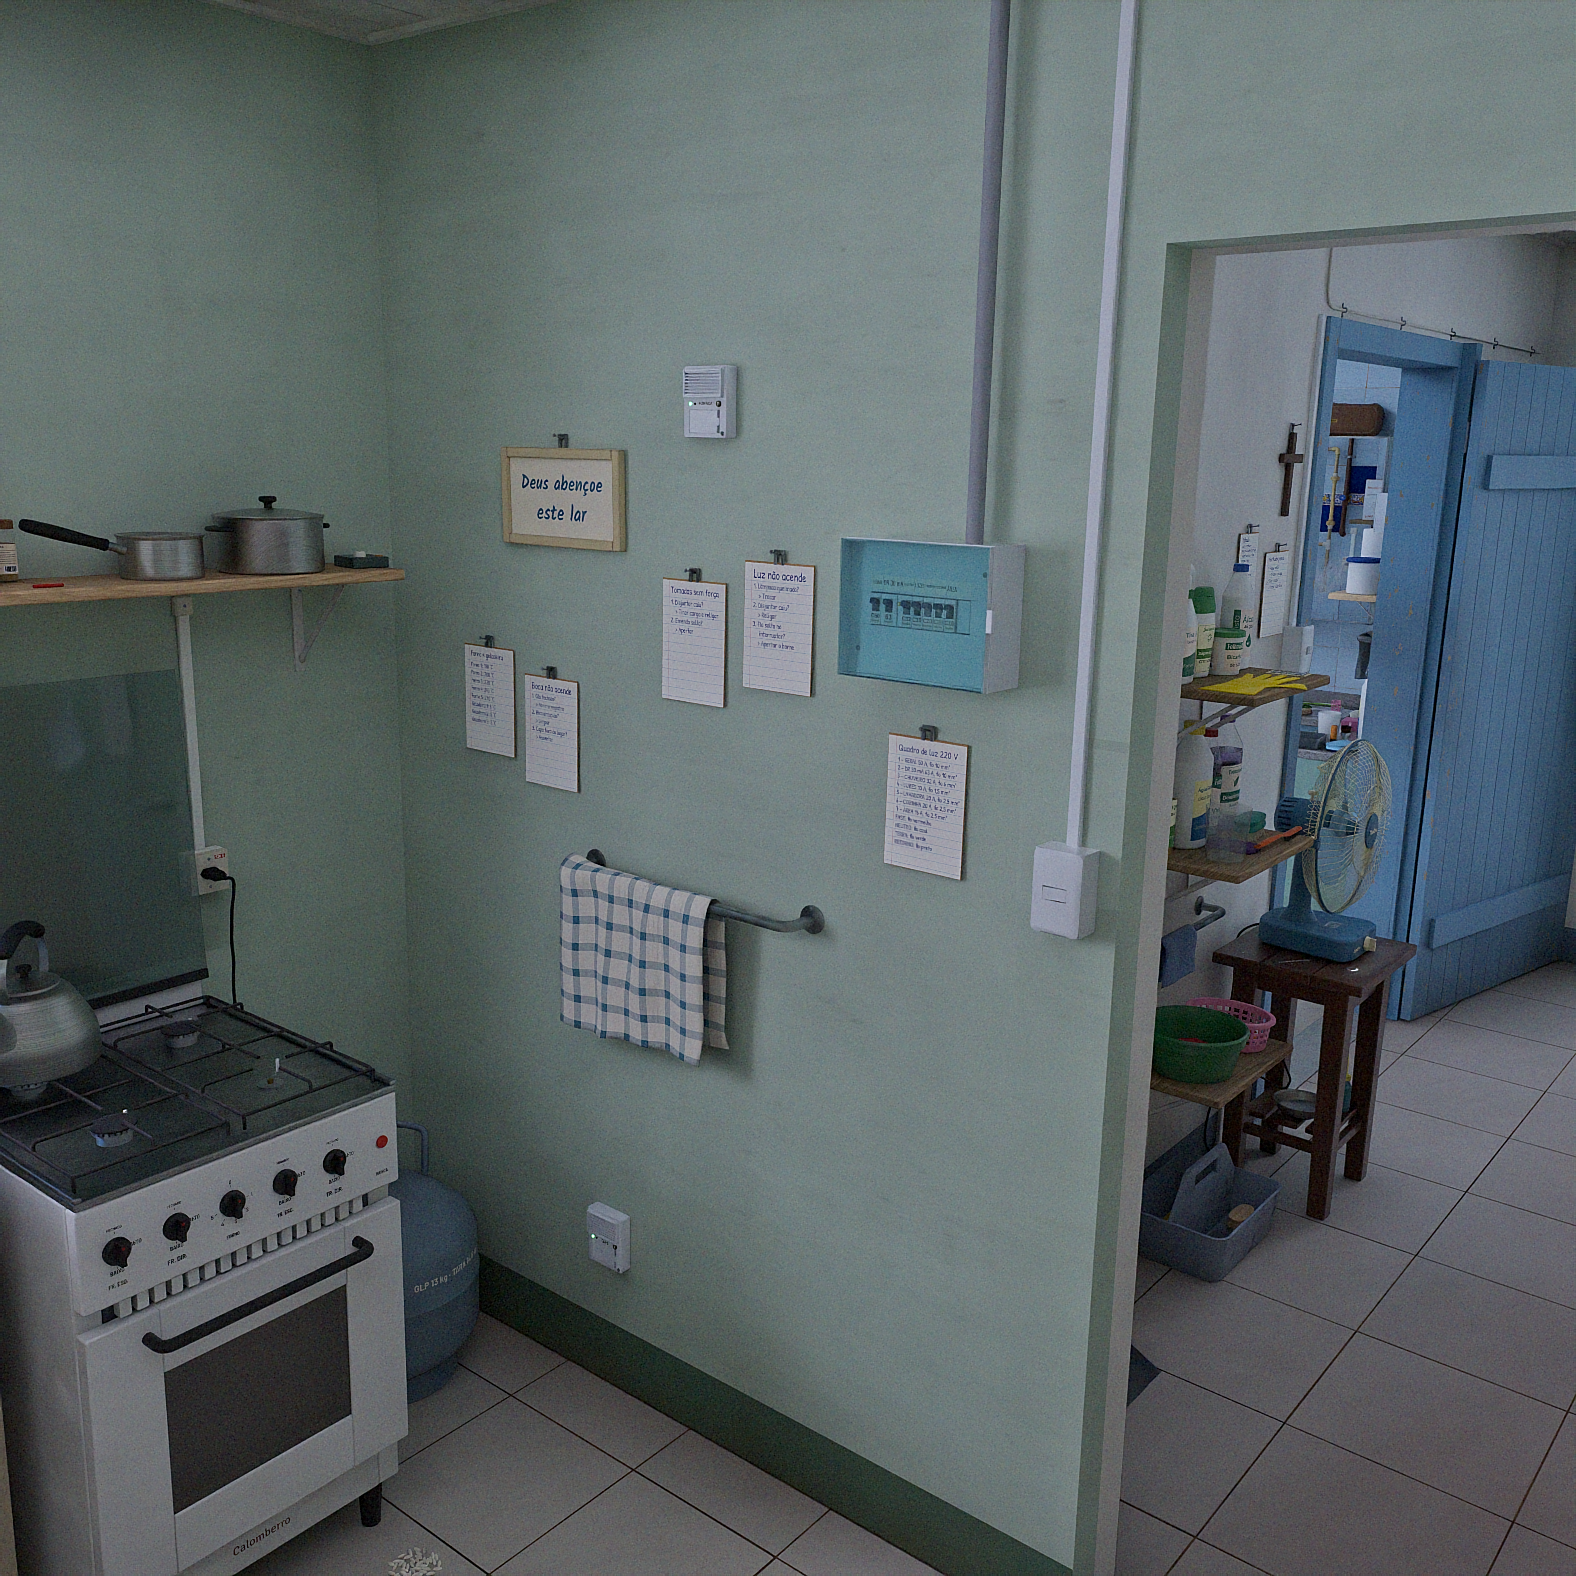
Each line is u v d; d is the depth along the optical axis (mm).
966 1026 2263
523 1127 2990
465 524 2809
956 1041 2280
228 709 2740
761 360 2308
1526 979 5318
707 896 2479
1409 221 1698
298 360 2742
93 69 2392
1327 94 1732
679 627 2497
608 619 2609
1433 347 4249
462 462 2786
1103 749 2044
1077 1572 2317
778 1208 2576
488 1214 3111
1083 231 1944
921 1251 2390
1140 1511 2620
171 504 2597
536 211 2561
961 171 2041
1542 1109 4264
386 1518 2568
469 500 2791
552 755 2748
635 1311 2861
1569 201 1598
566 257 2534
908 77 2070
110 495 2513
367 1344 2408
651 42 2345
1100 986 2106
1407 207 1698
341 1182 2318
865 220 2150
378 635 2967
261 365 2687
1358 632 5790
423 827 3041
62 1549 2187
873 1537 2543
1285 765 3873
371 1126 2346
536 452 2630
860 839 2335
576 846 2757
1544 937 5389
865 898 2347
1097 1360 2254
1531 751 5055
